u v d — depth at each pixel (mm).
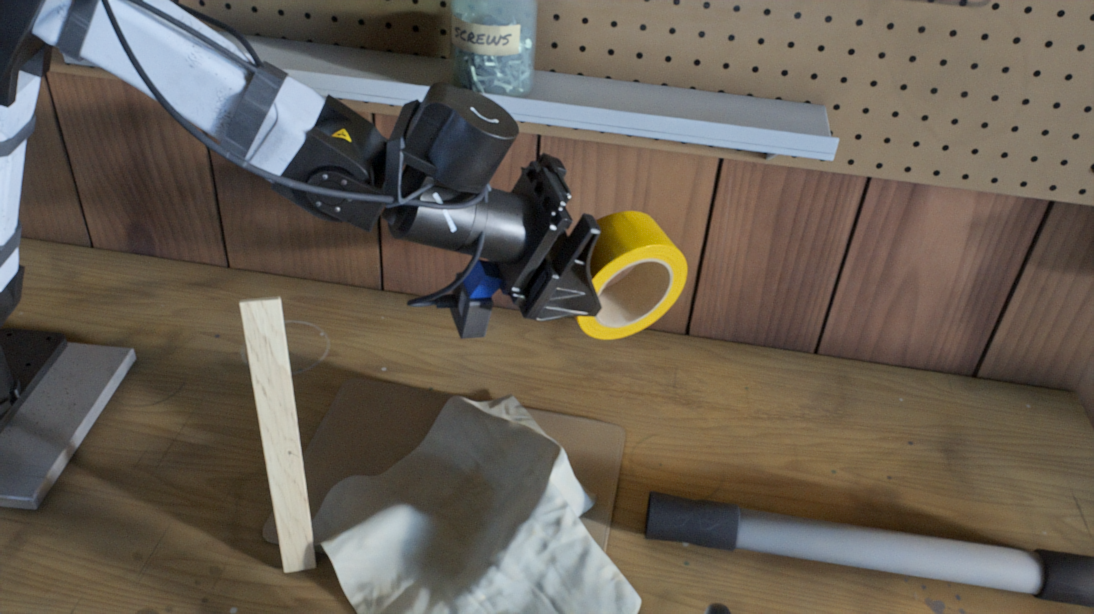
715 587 759
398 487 818
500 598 726
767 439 900
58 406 856
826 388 965
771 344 1016
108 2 581
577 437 882
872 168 850
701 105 806
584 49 828
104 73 921
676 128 755
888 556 758
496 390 933
